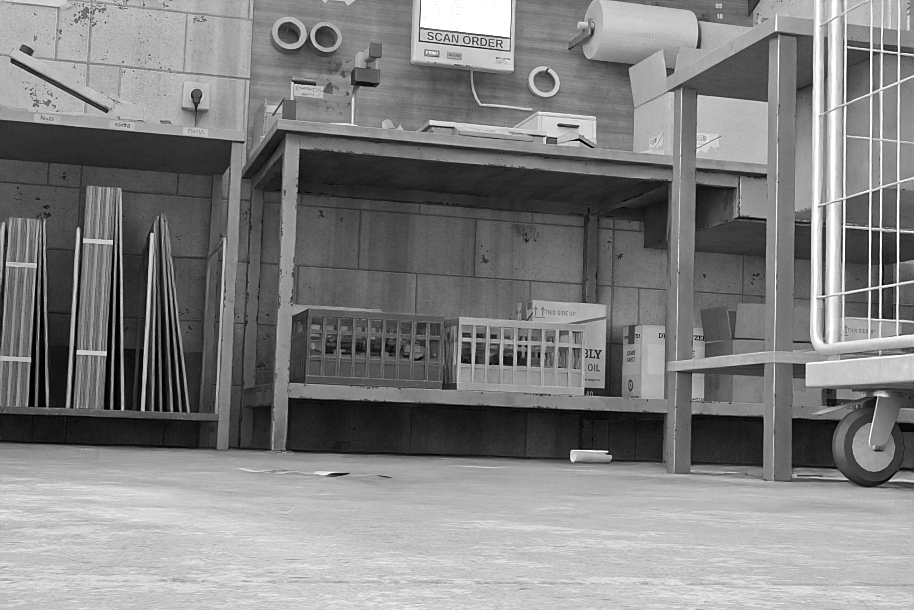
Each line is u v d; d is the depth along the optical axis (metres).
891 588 0.559
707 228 4.409
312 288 4.625
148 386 4.103
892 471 2.231
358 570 0.558
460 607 0.447
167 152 4.193
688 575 0.585
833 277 2.291
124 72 4.516
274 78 4.598
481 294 4.780
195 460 2.476
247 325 4.496
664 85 4.287
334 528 0.804
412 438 4.676
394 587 0.500
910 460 5.175
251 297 4.506
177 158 4.281
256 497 1.153
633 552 0.700
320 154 4.145
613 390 4.882
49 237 4.413
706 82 2.789
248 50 4.631
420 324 4.337
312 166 4.335
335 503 1.097
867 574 0.619
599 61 4.914
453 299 4.752
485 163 4.015
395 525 0.850
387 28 4.716
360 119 4.665
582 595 0.495
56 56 4.466
